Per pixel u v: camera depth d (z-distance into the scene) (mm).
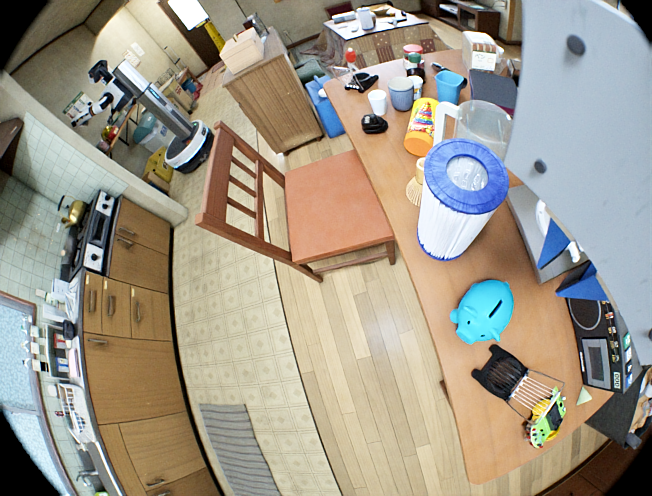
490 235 381
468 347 330
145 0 1286
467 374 313
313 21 2085
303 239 802
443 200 226
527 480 417
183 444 834
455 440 713
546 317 293
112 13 768
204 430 1039
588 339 209
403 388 896
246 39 766
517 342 301
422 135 422
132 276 1105
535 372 246
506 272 350
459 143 244
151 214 1425
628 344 110
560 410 203
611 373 128
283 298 1214
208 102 2449
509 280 343
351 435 865
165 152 1959
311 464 838
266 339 1160
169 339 1215
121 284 998
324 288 1171
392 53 1523
